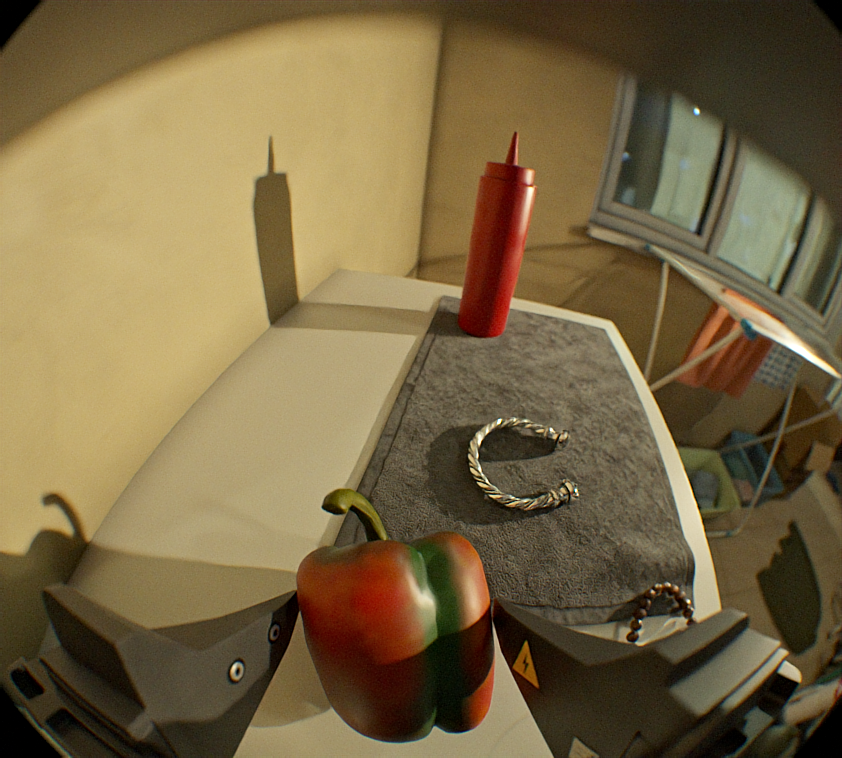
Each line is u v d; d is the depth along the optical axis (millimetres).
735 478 1055
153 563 111
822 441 768
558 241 912
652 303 947
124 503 131
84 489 104
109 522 116
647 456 214
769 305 729
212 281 209
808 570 535
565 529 165
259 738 57
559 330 364
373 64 328
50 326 79
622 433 234
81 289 96
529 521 169
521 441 220
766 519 881
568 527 166
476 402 249
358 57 284
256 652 54
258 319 286
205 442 186
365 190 467
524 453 212
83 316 101
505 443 218
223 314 232
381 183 528
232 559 129
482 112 715
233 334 251
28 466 63
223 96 142
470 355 300
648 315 978
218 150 165
